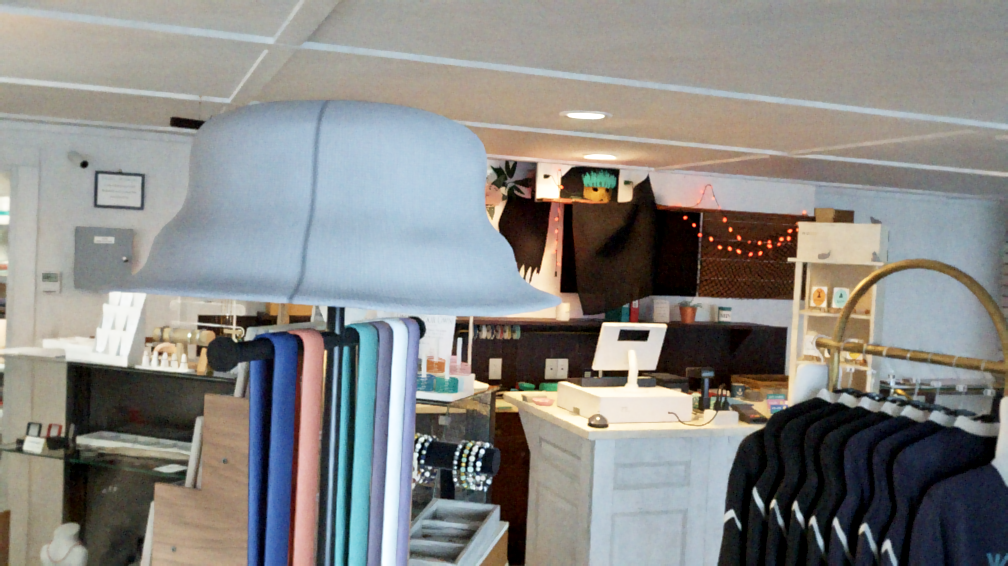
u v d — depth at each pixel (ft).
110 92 11.423
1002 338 7.101
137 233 16.313
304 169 1.813
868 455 7.419
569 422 12.604
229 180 1.861
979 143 12.673
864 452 7.409
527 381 18.882
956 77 8.422
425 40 7.950
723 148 14.312
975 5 5.909
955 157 14.367
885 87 9.049
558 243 18.988
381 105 1.914
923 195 21.977
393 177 1.847
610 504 12.452
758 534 8.104
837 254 14.004
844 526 7.355
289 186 1.815
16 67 10.293
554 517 13.446
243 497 2.503
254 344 1.807
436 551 4.273
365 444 2.200
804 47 7.538
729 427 12.788
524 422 14.573
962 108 10.011
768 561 7.909
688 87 9.510
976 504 6.818
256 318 17.039
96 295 16.138
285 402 1.884
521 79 9.553
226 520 2.524
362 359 2.160
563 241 18.977
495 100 10.986
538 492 14.044
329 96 11.289
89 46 8.913
